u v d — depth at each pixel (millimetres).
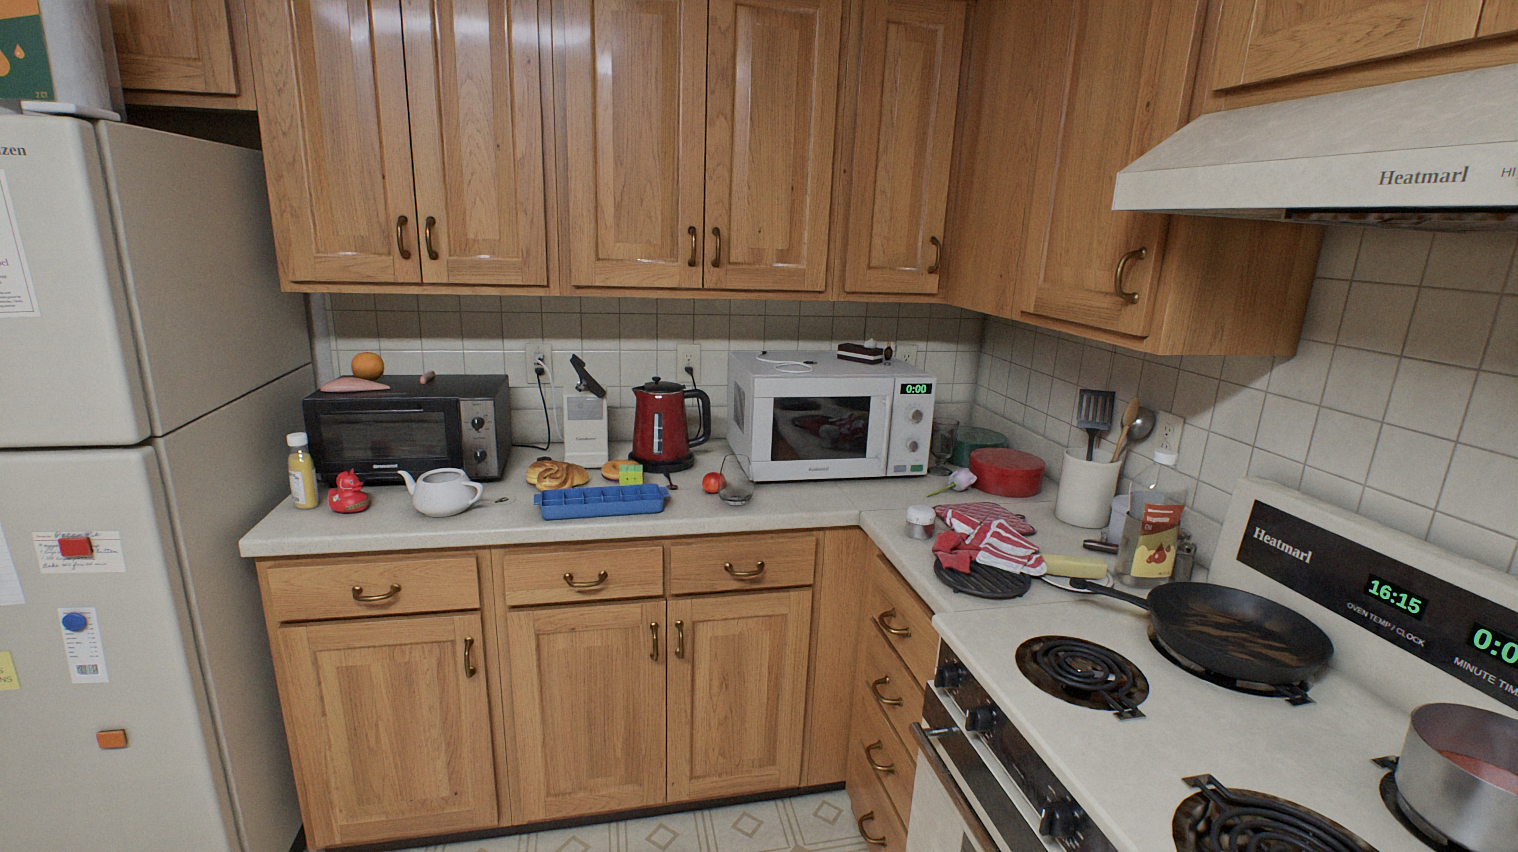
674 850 1810
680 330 2096
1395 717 998
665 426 1860
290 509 1547
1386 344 1108
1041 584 1356
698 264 1743
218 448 1388
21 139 995
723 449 2098
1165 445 1555
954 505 1706
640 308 2053
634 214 1679
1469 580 941
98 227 1056
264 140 1490
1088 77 1316
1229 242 1164
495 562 1543
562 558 1553
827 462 1826
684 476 1859
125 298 1119
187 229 1293
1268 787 860
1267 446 1319
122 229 1112
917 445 1852
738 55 1639
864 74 1706
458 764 1642
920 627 1377
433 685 1569
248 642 1485
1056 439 1945
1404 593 1016
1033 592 1324
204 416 1345
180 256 1269
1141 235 1196
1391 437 1104
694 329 2104
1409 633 1007
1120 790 849
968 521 1528
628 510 1590
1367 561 1070
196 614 1299
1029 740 954
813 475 1828
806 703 1829
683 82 1622
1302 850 791
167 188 1232
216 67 1419
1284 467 1286
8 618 1164
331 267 1567
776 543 1659
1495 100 666
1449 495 1026
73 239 1042
